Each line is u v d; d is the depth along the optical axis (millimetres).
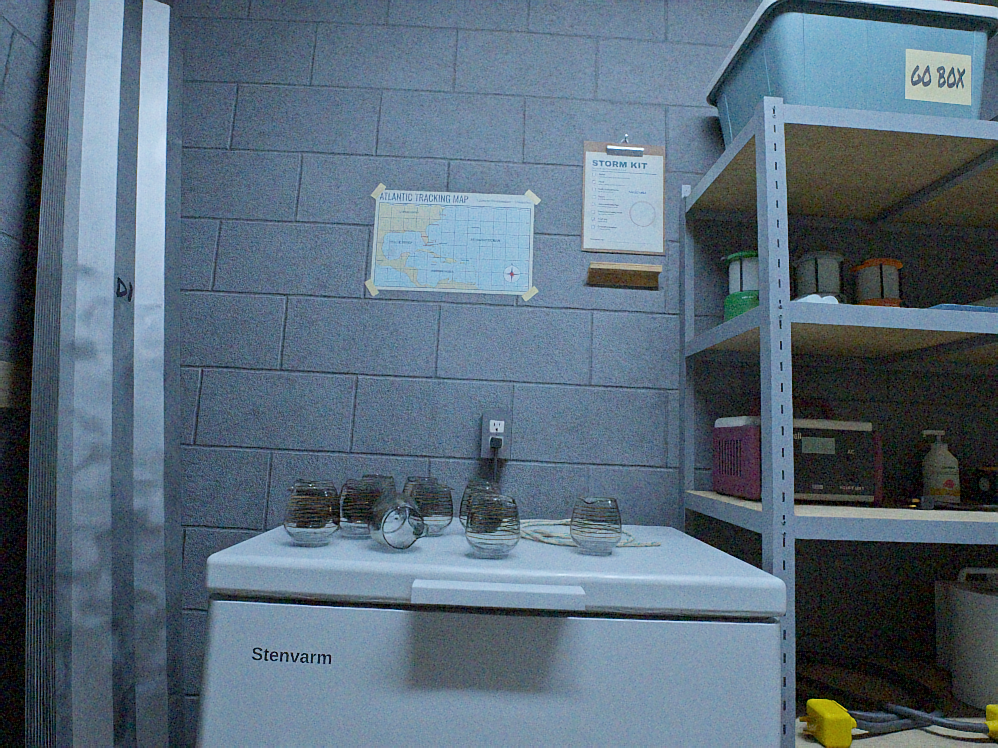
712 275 1441
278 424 1369
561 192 1462
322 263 1424
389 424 1375
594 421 1386
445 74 1500
